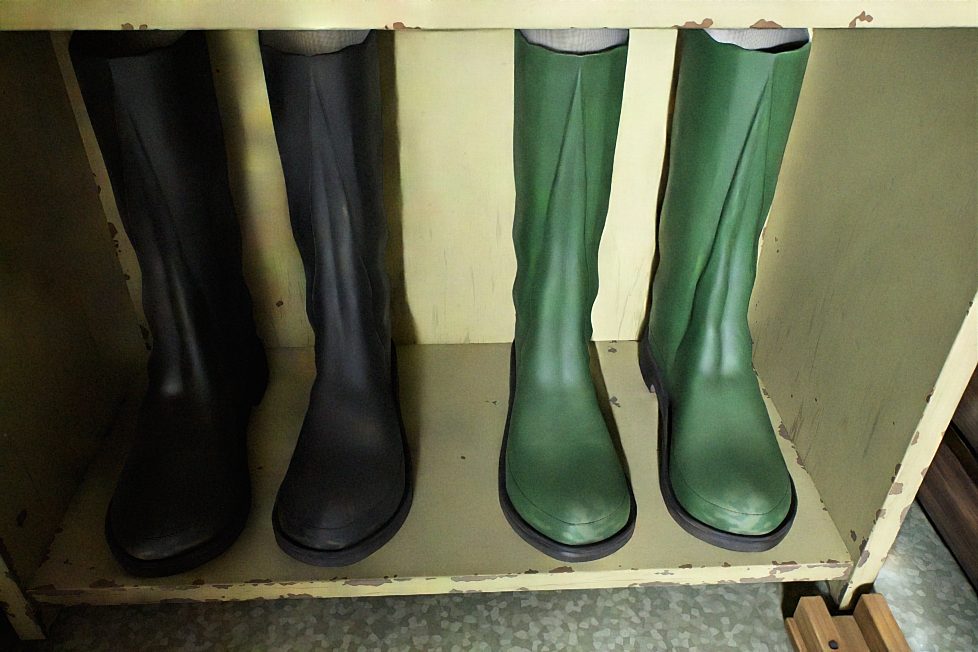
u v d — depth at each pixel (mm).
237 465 680
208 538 619
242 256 800
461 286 833
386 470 657
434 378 826
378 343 700
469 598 678
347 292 658
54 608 655
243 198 762
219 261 678
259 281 818
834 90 659
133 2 366
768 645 645
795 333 745
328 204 619
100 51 617
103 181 745
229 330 714
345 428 669
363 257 664
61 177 681
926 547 727
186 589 619
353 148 604
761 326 828
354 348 678
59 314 673
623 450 742
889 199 579
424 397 801
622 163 760
